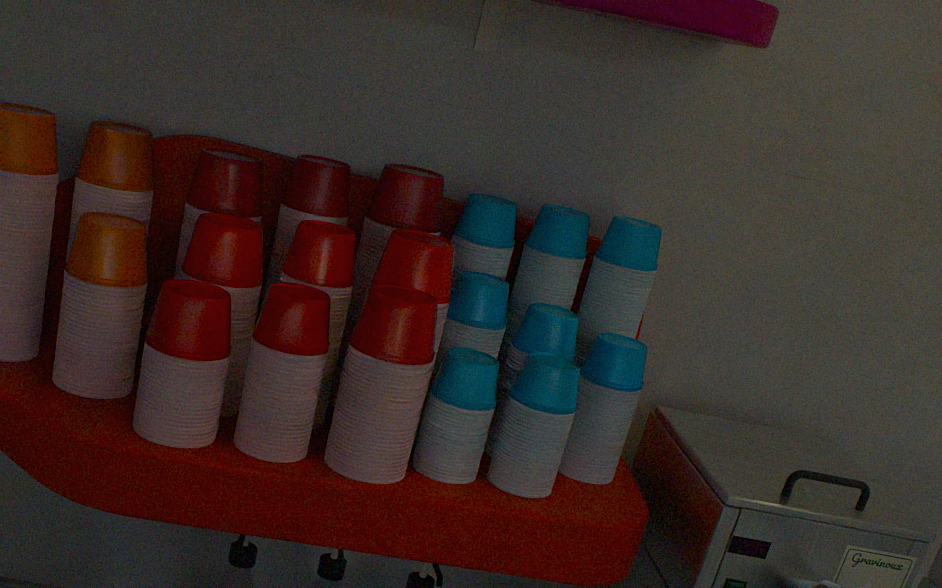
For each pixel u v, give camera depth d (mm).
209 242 1346
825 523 1328
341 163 1477
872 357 1658
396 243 1359
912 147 1545
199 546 1778
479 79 1513
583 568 1374
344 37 1494
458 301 1409
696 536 1374
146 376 1301
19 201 1383
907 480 1731
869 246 1596
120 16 1485
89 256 1345
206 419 1319
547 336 1413
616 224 1468
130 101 1525
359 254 1483
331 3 1478
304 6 1480
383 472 1330
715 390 1678
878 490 1433
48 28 1491
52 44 1498
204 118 1533
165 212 1535
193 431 1313
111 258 1343
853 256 1601
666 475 1505
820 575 1352
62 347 1395
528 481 1375
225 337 1296
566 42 1495
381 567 1791
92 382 1396
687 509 1416
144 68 1509
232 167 1418
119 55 1503
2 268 1411
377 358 1276
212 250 1346
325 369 1415
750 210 1578
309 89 1519
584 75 1511
